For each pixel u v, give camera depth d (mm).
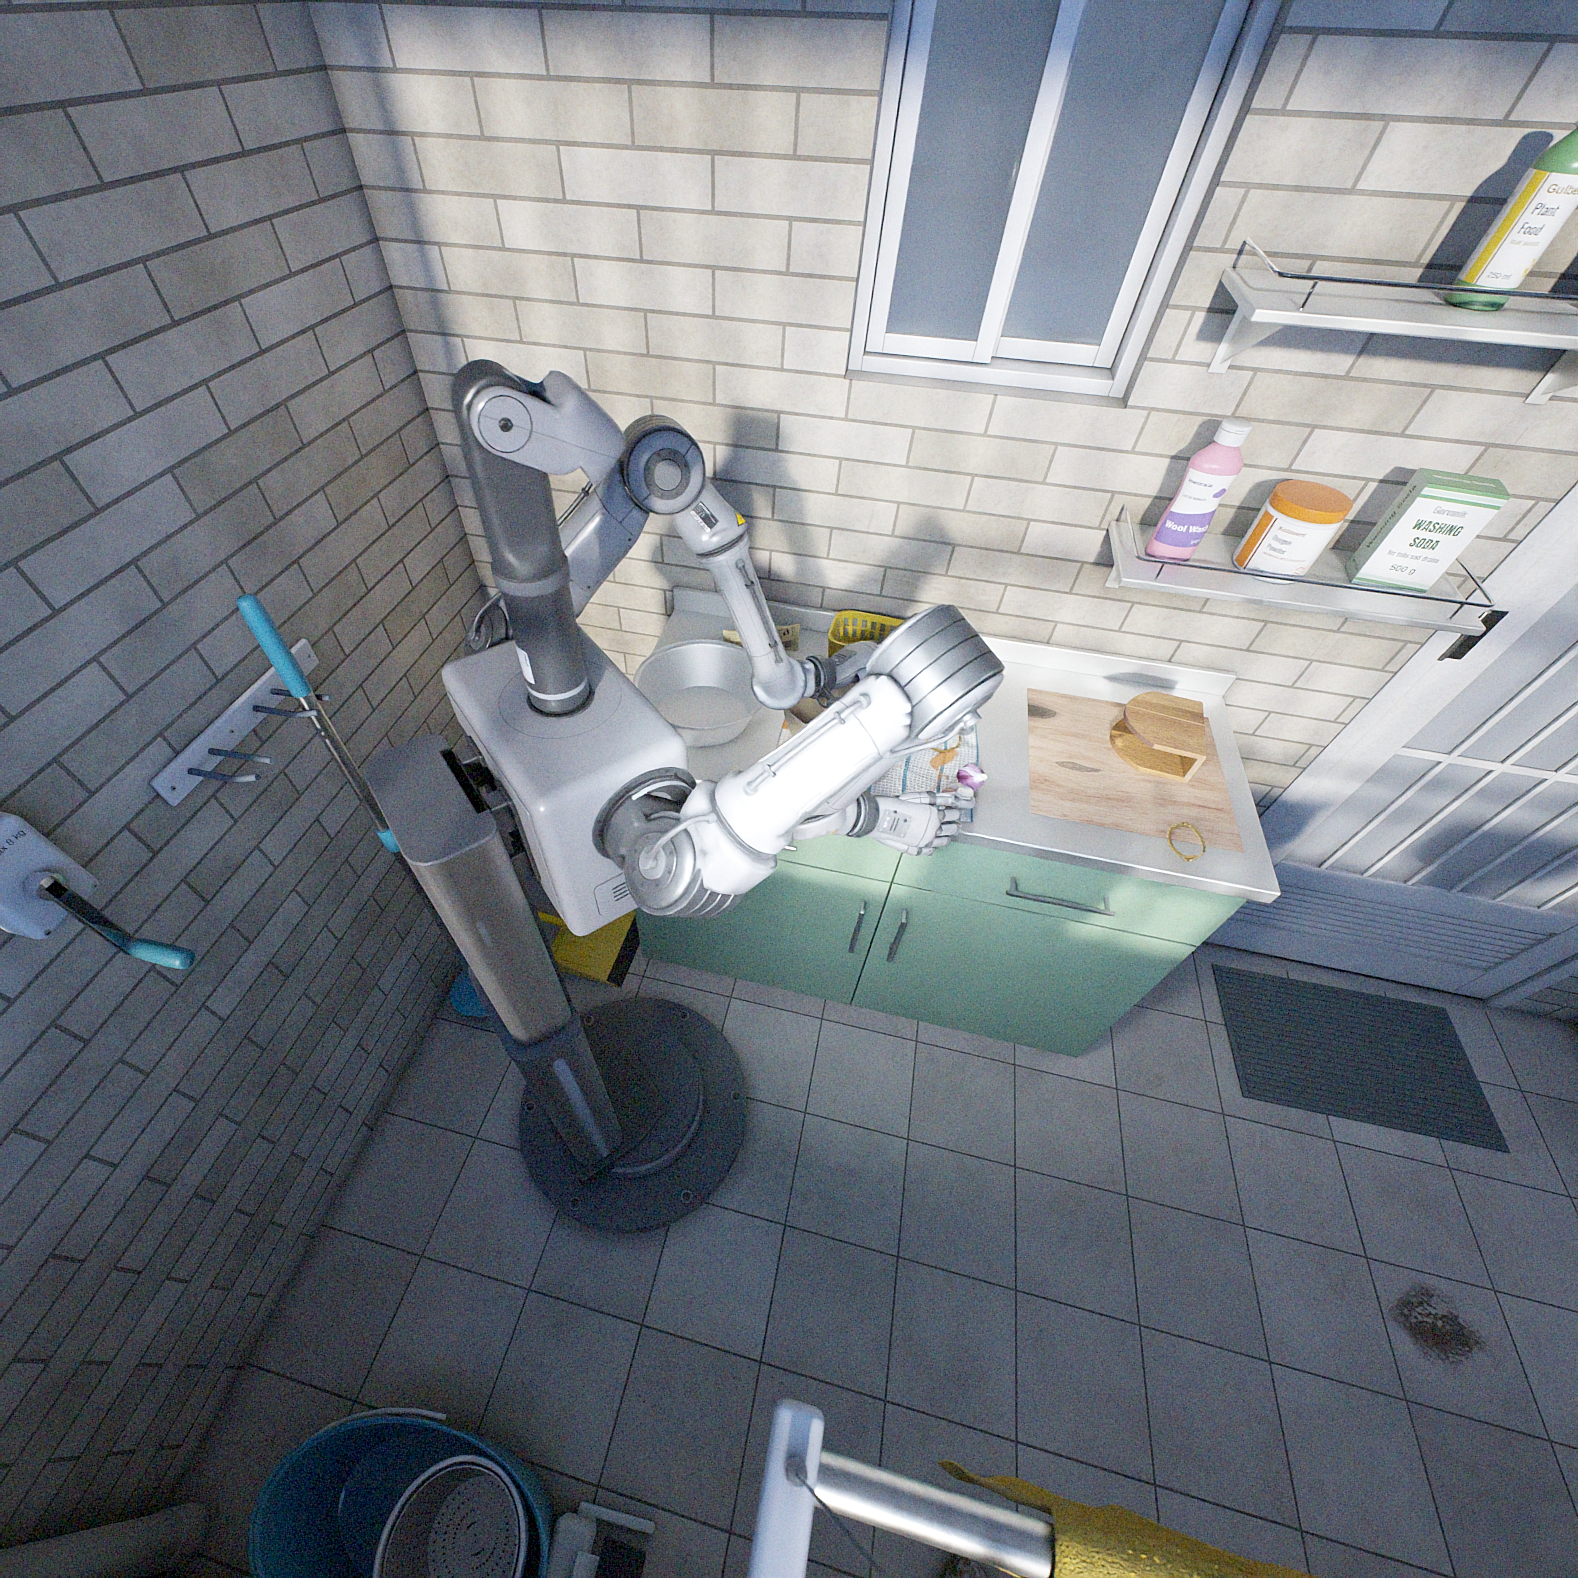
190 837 1033
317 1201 1505
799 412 1195
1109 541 1232
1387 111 802
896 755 604
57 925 822
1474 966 1836
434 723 1574
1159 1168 1633
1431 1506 1277
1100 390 1106
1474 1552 1240
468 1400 1352
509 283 1153
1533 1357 1418
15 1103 870
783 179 973
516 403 485
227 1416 1332
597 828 688
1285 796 1545
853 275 1035
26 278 721
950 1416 1347
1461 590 1156
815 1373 1385
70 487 796
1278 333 969
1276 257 913
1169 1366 1400
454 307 1201
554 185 1040
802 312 1085
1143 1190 1603
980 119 929
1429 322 791
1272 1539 1247
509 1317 1435
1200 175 906
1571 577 1111
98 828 901
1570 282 867
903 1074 1763
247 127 908
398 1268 1486
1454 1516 1269
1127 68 889
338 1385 1363
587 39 915
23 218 709
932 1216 1563
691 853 625
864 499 1280
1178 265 966
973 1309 1455
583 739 682
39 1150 910
